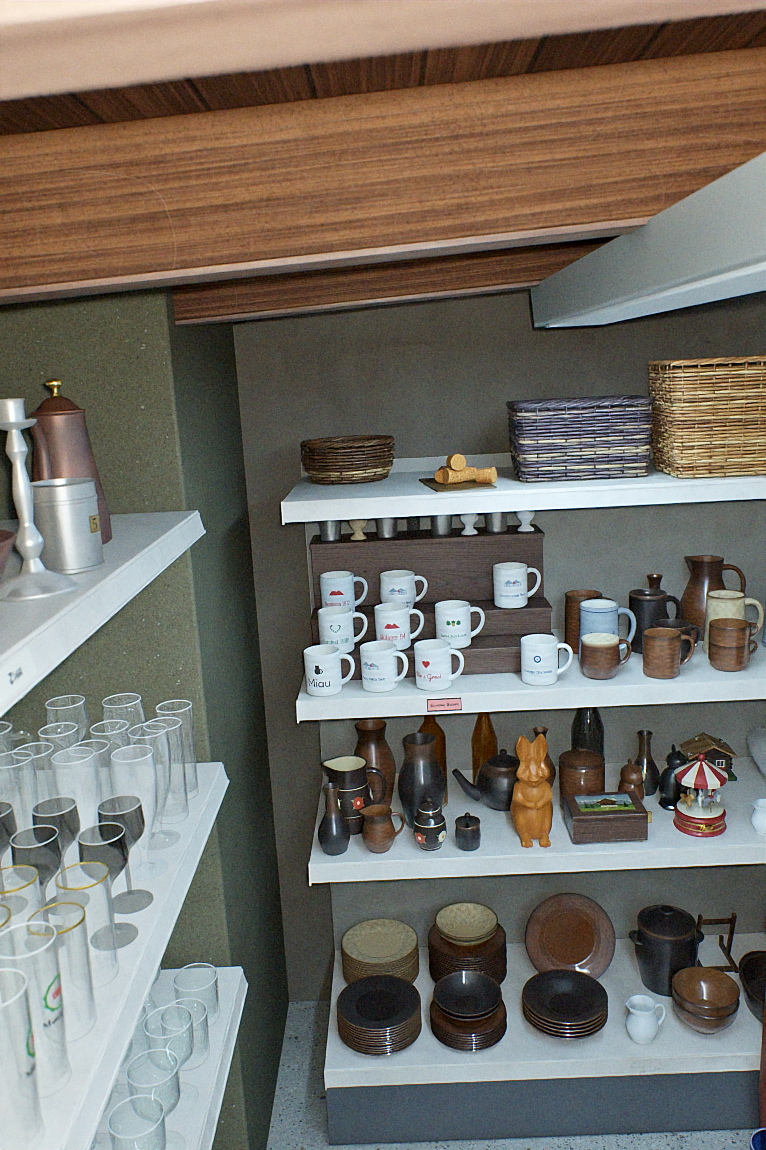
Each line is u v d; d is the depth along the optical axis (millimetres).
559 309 1535
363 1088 2239
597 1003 2304
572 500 1929
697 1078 2228
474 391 2397
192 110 963
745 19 868
